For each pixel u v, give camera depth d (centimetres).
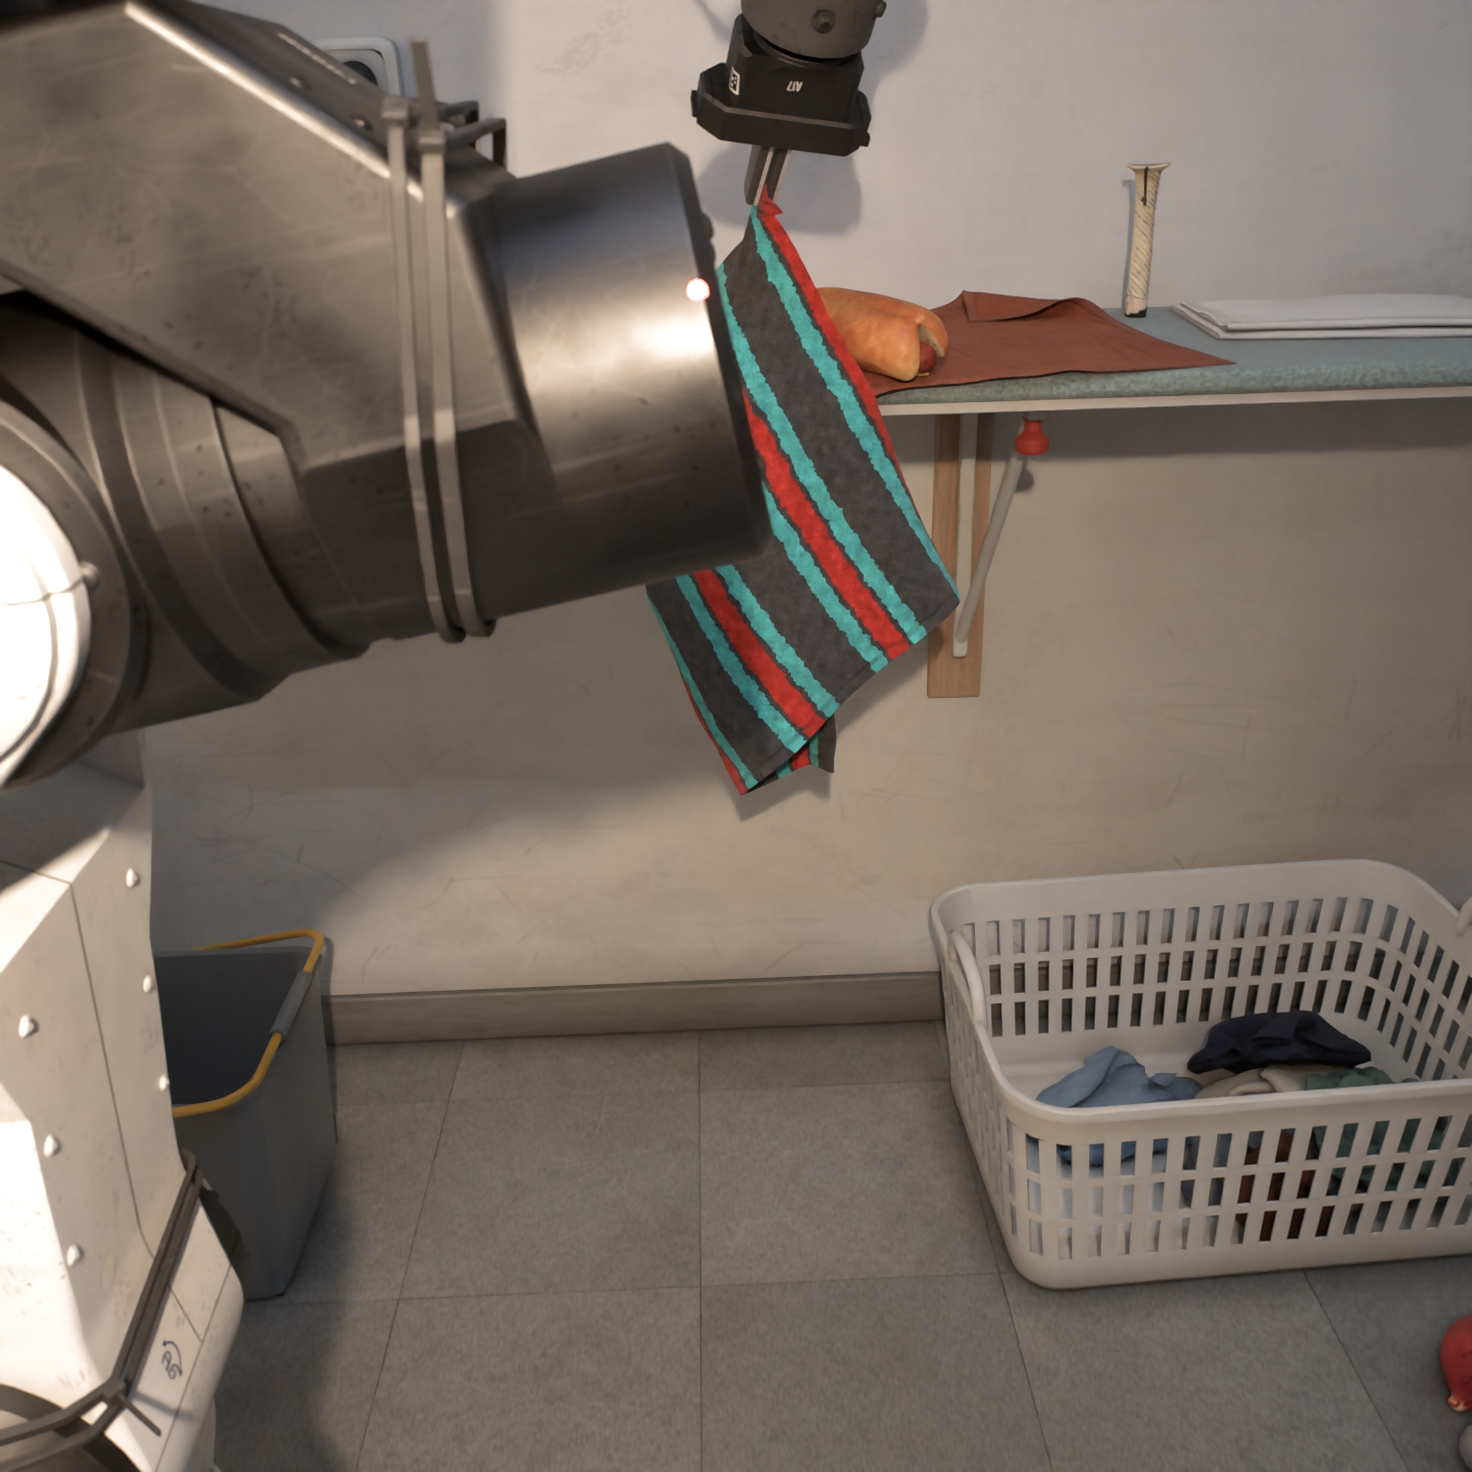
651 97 130.4
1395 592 153.4
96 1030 45.5
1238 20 129.3
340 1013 170.5
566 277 32.3
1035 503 147.9
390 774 158.8
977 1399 122.5
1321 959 162.6
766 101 90.8
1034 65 130.3
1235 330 115.9
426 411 31.5
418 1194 148.0
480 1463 118.0
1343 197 136.1
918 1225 141.9
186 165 29.1
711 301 32.2
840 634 105.3
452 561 34.2
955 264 137.5
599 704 156.0
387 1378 126.3
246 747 156.8
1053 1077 162.5
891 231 136.0
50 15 28.0
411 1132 157.2
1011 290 138.7
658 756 158.9
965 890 155.7
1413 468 147.6
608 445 32.9
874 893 167.4
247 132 28.9
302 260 30.0
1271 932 160.9
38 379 32.1
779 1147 153.3
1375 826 165.7
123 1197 48.1
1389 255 138.5
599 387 32.3
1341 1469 115.3
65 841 44.8
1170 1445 117.8
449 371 31.1
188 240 29.7
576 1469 117.2
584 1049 170.6
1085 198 135.3
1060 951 159.4
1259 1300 131.8
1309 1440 117.9
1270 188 135.5
